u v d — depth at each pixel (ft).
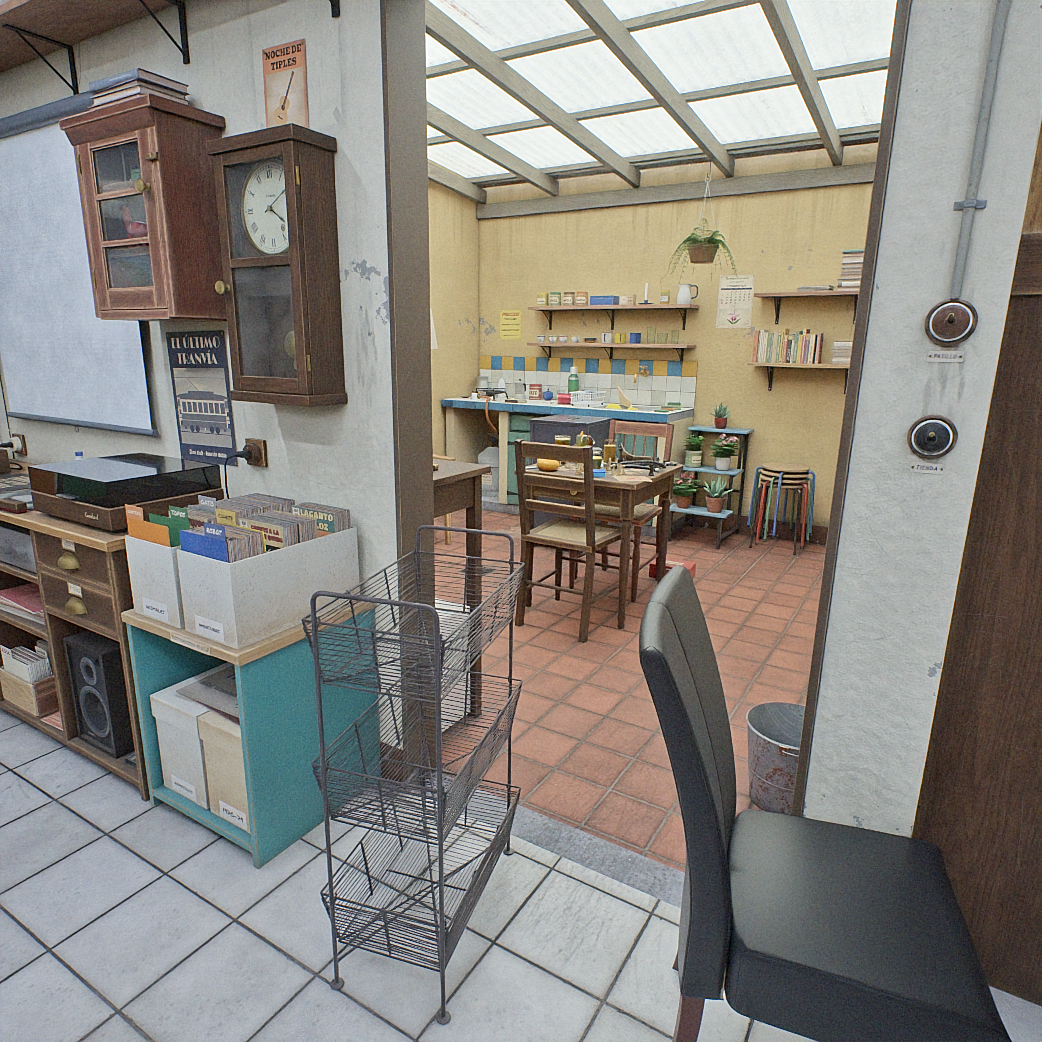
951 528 4.138
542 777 7.415
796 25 10.337
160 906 5.656
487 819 6.747
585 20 9.605
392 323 5.983
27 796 6.986
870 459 4.290
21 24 7.041
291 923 5.509
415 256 6.063
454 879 5.624
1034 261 4.061
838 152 14.074
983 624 4.604
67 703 7.536
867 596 4.462
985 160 3.705
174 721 6.466
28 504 7.433
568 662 10.110
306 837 6.466
